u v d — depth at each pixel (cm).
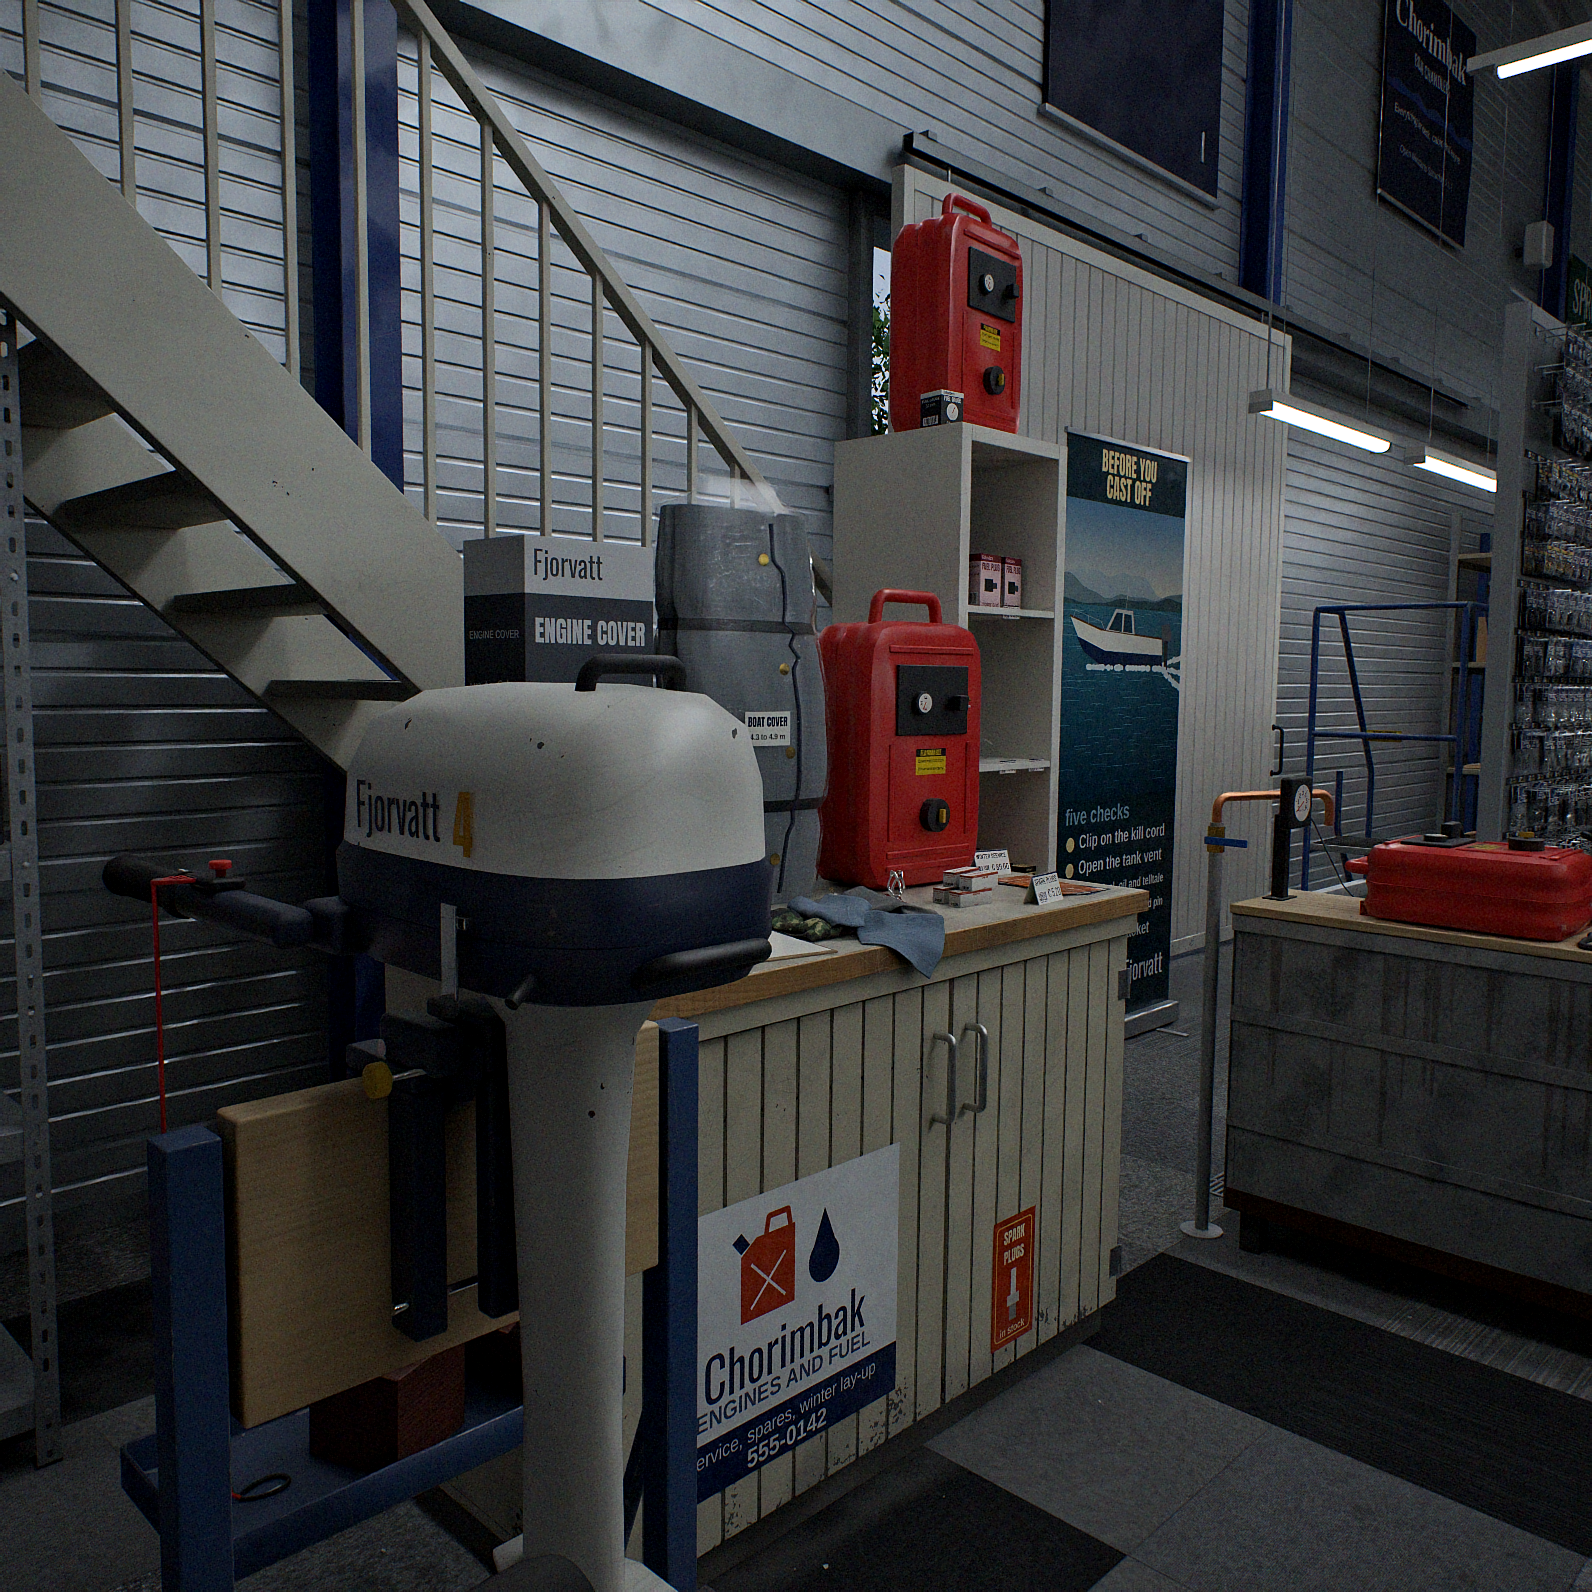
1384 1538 203.4
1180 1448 226.8
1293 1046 292.8
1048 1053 241.5
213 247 217.6
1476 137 907.2
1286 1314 275.4
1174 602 495.0
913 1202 215.6
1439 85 839.3
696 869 88.1
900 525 302.7
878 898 229.2
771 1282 192.5
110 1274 288.0
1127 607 471.2
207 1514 96.2
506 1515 189.0
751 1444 191.8
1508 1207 263.1
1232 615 642.8
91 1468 217.8
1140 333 565.3
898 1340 215.3
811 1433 201.1
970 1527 205.0
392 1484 113.7
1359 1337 266.0
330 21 329.8
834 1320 203.2
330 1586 190.3
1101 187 582.7
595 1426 98.2
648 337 281.7
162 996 318.0
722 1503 189.0
